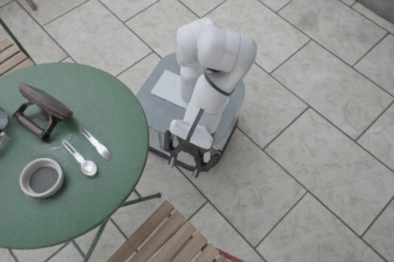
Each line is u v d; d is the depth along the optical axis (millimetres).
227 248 1556
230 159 1758
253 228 1599
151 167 1726
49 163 957
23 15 2176
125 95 1084
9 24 2138
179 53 1060
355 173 1743
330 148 1804
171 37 2133
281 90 1967
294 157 1774
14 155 980
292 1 2300
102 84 1101
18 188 936
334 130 1855
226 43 566
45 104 960
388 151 1804
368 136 1842
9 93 1075
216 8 2256
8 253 1526
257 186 1694
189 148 742
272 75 2016
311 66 2054
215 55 569
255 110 1900
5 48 1470
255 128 1847
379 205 1670
